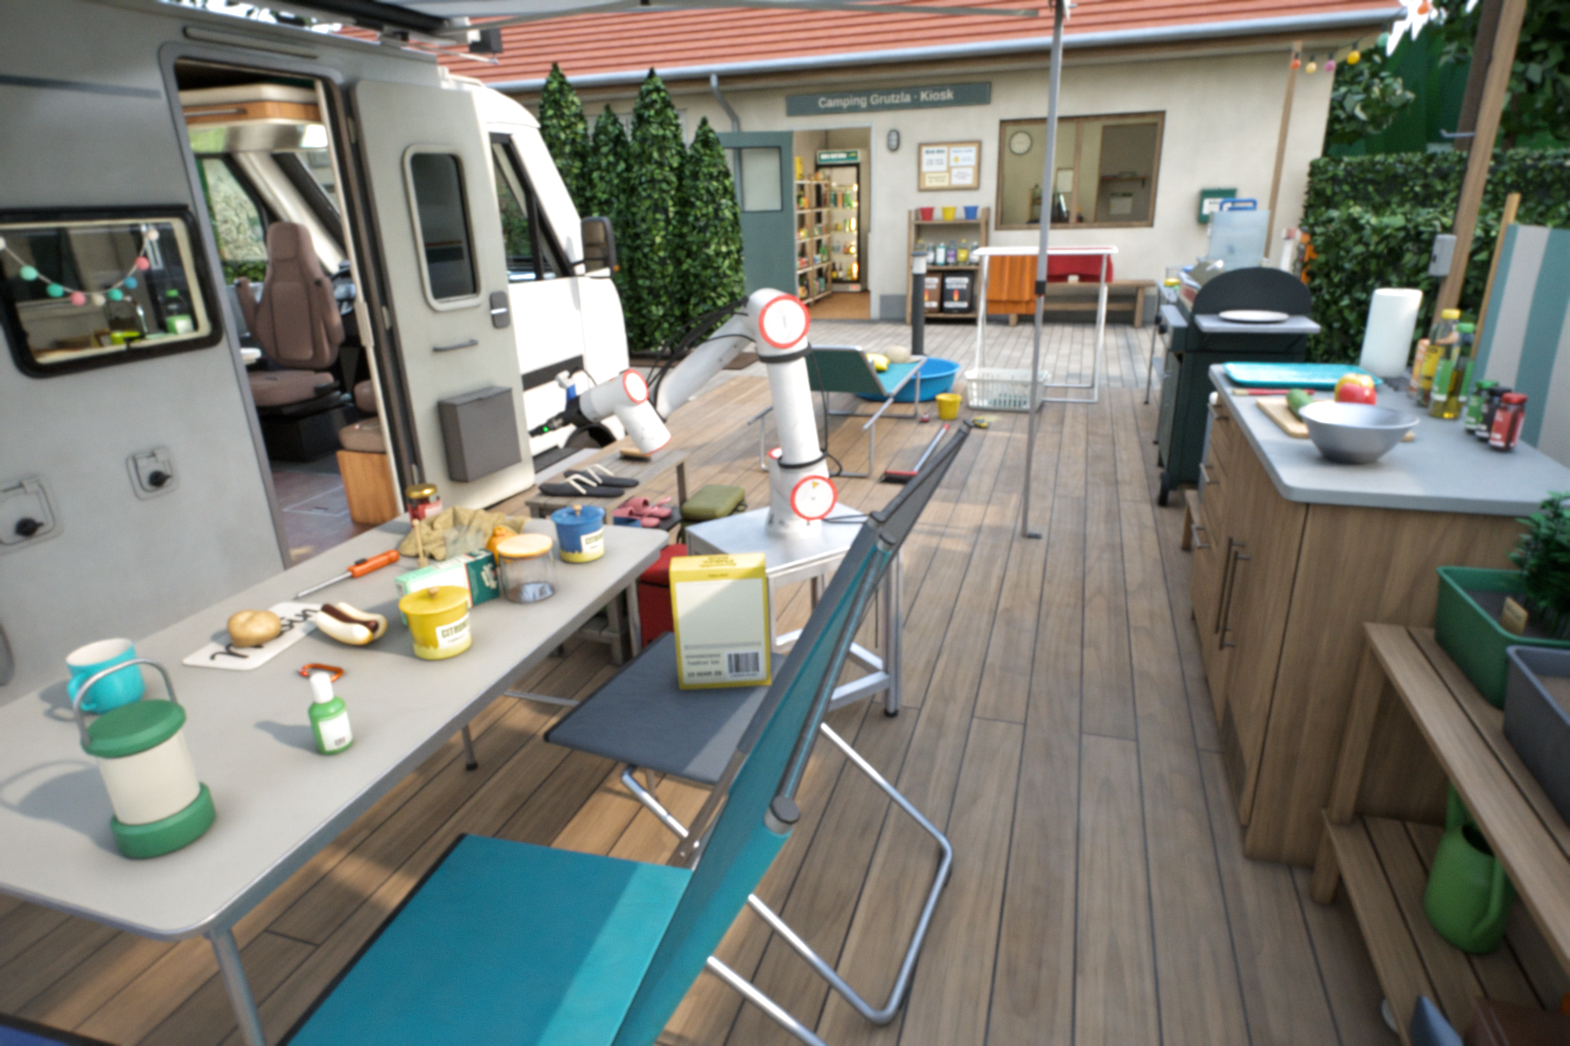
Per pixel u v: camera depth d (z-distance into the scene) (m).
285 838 1.047
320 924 1.841
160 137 2.783
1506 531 1.569
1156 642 2.854
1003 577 3.366
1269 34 7.777
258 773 1.170
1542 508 1.418
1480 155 2.657
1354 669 1.731
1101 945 1.727
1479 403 1.892
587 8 3.118
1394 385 2.348
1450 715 1.346
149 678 1.419
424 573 1.557
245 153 5.286
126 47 2.665
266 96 3.417
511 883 1.326
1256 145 8.500
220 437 3.061
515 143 4.741
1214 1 8.226
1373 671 1.620
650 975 0.935
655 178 7.377
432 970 1.180
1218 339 3.760
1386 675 1.716
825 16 9.852
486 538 1.908
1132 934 1.749
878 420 5.728
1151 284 8.787
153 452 2.830
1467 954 1.445
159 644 1.530
